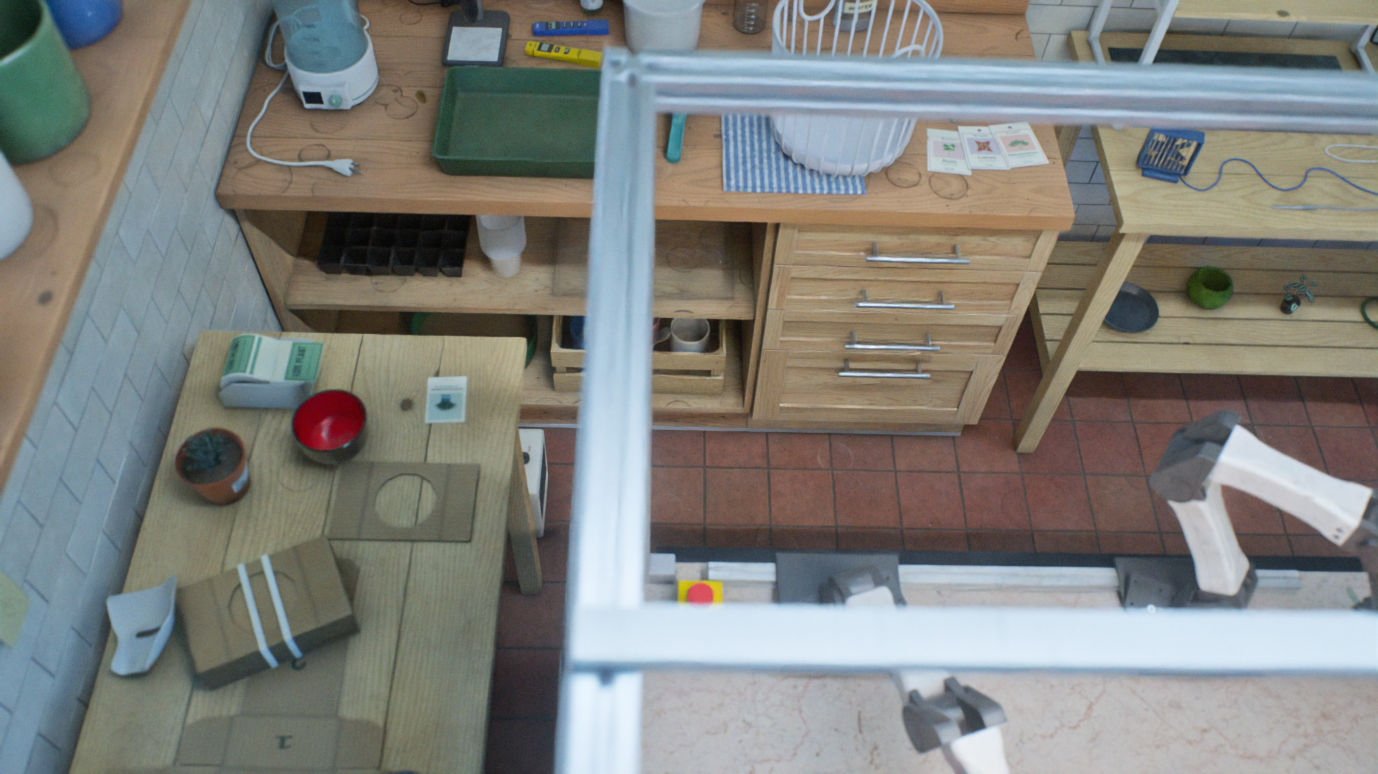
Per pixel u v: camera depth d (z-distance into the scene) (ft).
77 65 4.364
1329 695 5.931
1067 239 10.263
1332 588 6.274
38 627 5.113
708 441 9.614
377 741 5.252
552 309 8.199
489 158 6.980
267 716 5.299
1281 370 8.993
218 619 5.334
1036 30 8.417
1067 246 9.640
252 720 5.286
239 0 7.364
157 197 6.239
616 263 2.966
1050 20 8.344
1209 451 4.976
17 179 3.863
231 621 5.330
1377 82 3.466
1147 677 5.956
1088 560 6.334
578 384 9.096
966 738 4.614
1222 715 5.854
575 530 2.535
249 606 5.372
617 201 3.084
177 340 6.543
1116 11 8.276
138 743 5.218
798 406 9.005
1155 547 9.196
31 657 5.069
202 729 5.254
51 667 5.230
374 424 6.209
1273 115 3.484
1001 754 4.611
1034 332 9.354
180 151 6.522
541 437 8.741
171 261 6.438
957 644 2.360
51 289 3.763
